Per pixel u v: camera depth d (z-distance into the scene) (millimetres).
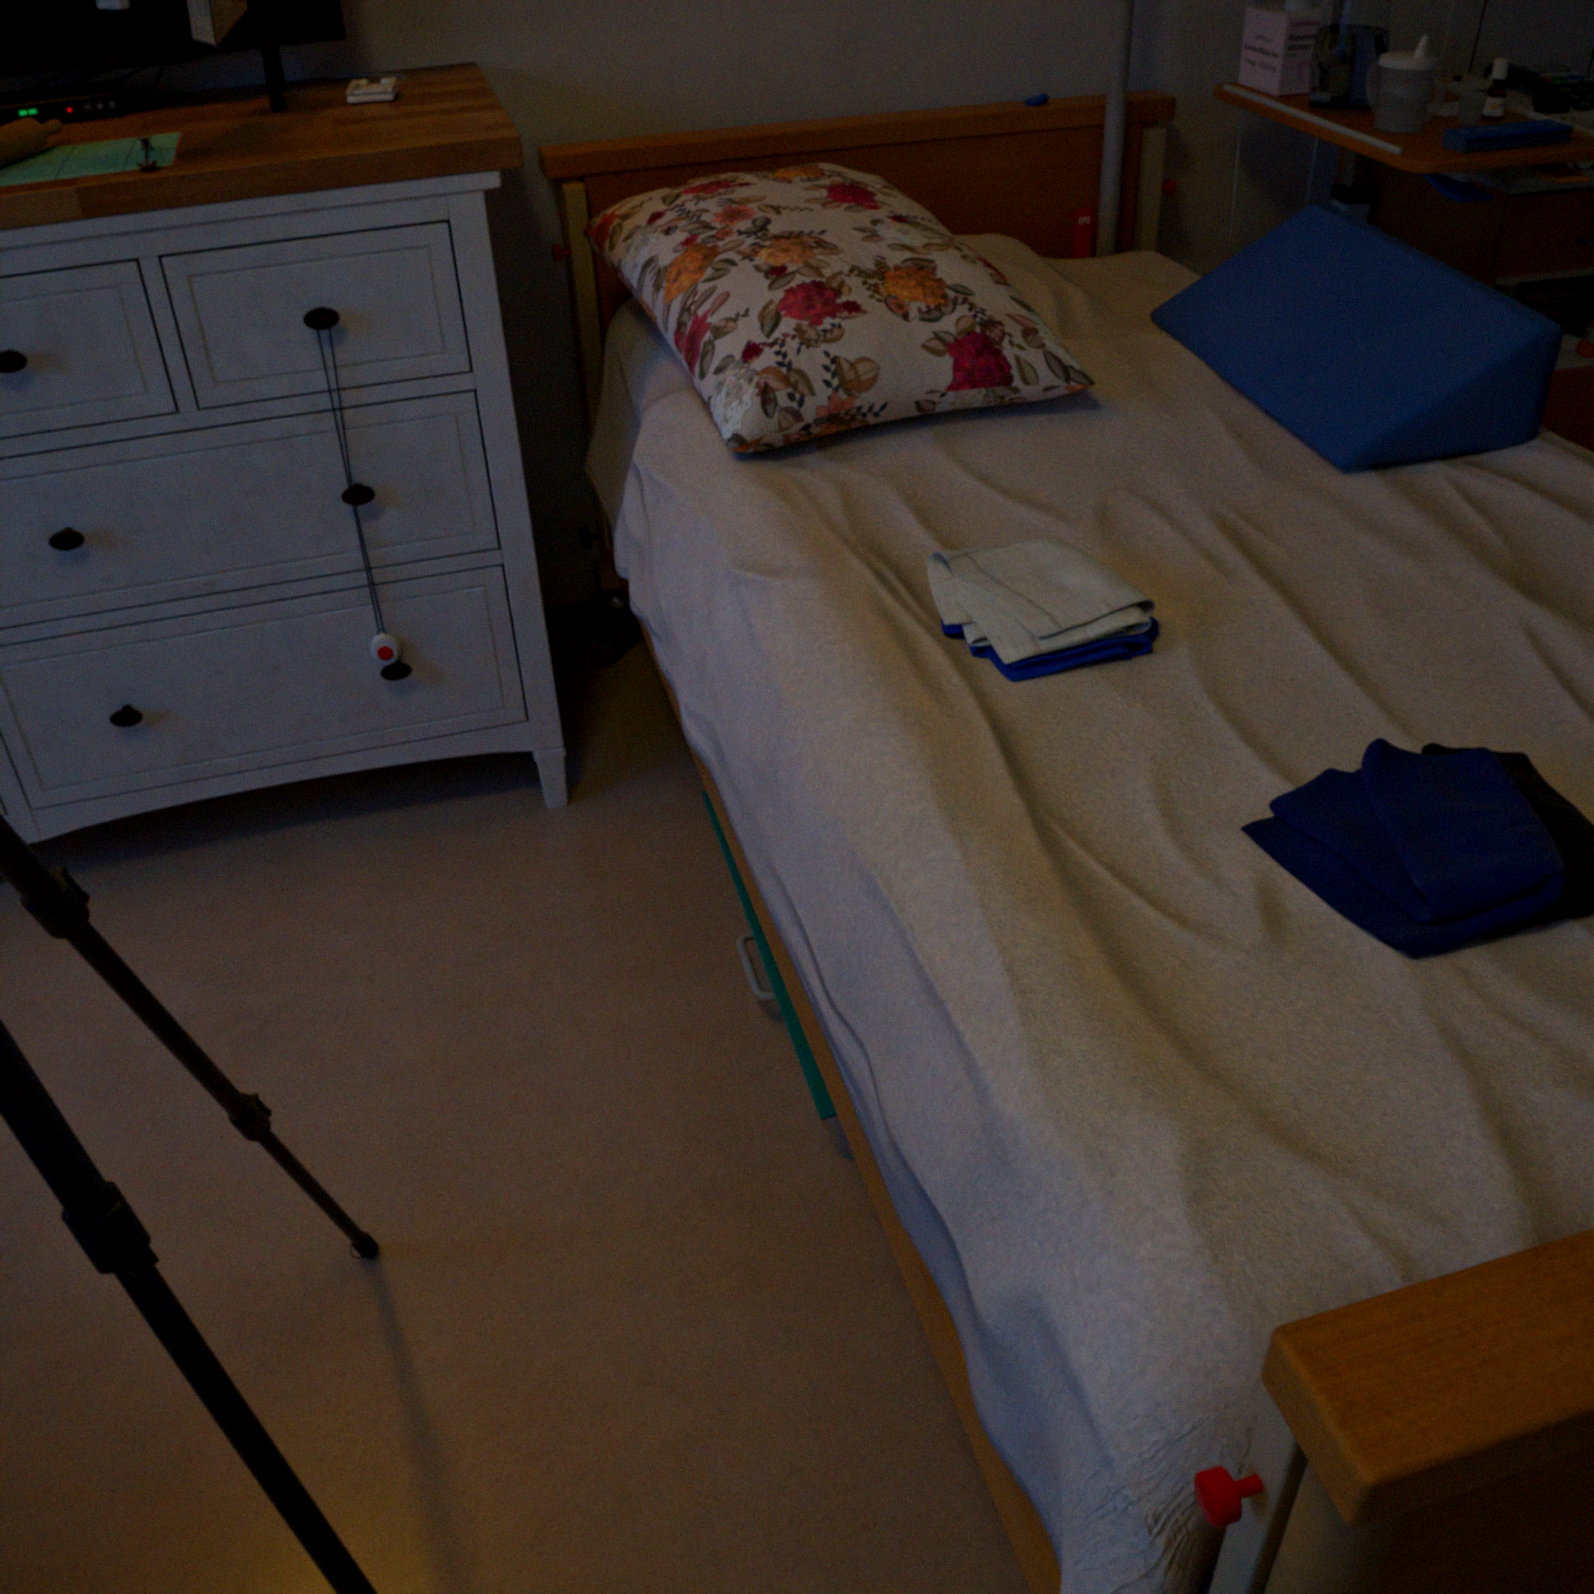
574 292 2306
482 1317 1591
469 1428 1484
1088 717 1250
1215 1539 770
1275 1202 809
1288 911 1043
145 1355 1560
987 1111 934
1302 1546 616
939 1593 1335
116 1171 1767
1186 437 1722
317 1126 1818
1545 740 1203
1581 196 2244
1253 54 2341
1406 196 2455
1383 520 1533
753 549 1482
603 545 2577
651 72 2282
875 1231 1667
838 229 1840
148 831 2324
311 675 2093
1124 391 1826
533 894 2169
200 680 2051
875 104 2400
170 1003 2004
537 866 2222
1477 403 1601
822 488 1624
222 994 2015
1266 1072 909
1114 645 1323
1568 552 1463
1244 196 2663
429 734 2197
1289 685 1282
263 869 2237
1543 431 1664
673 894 2159
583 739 2494
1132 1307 786
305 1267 1649
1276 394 1737
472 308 1875
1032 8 2381
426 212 1796
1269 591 1418
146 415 1836
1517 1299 570
